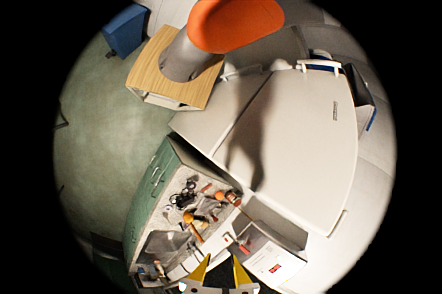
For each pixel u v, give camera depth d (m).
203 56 0.250
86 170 0.471
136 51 0.494
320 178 0.125
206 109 0.551
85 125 0.389
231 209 0.793
